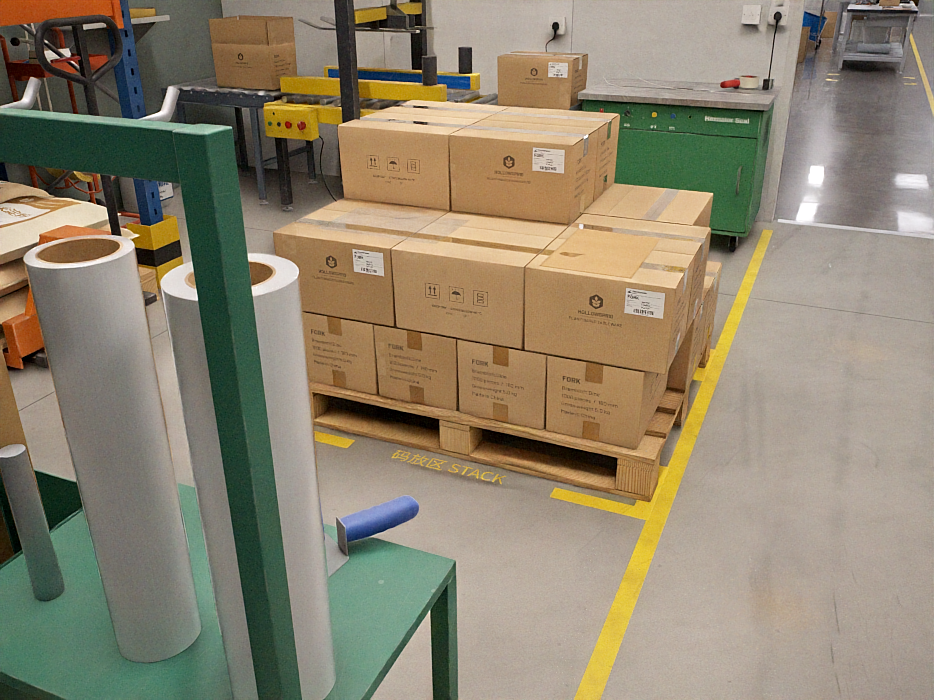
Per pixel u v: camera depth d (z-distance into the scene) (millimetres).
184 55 5383
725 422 2783
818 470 2528
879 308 3640
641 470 2352
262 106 4904
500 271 2314
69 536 1241
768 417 2811
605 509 2358
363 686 987
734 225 4171
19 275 3121
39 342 3130
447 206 2761
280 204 5146
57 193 4673
